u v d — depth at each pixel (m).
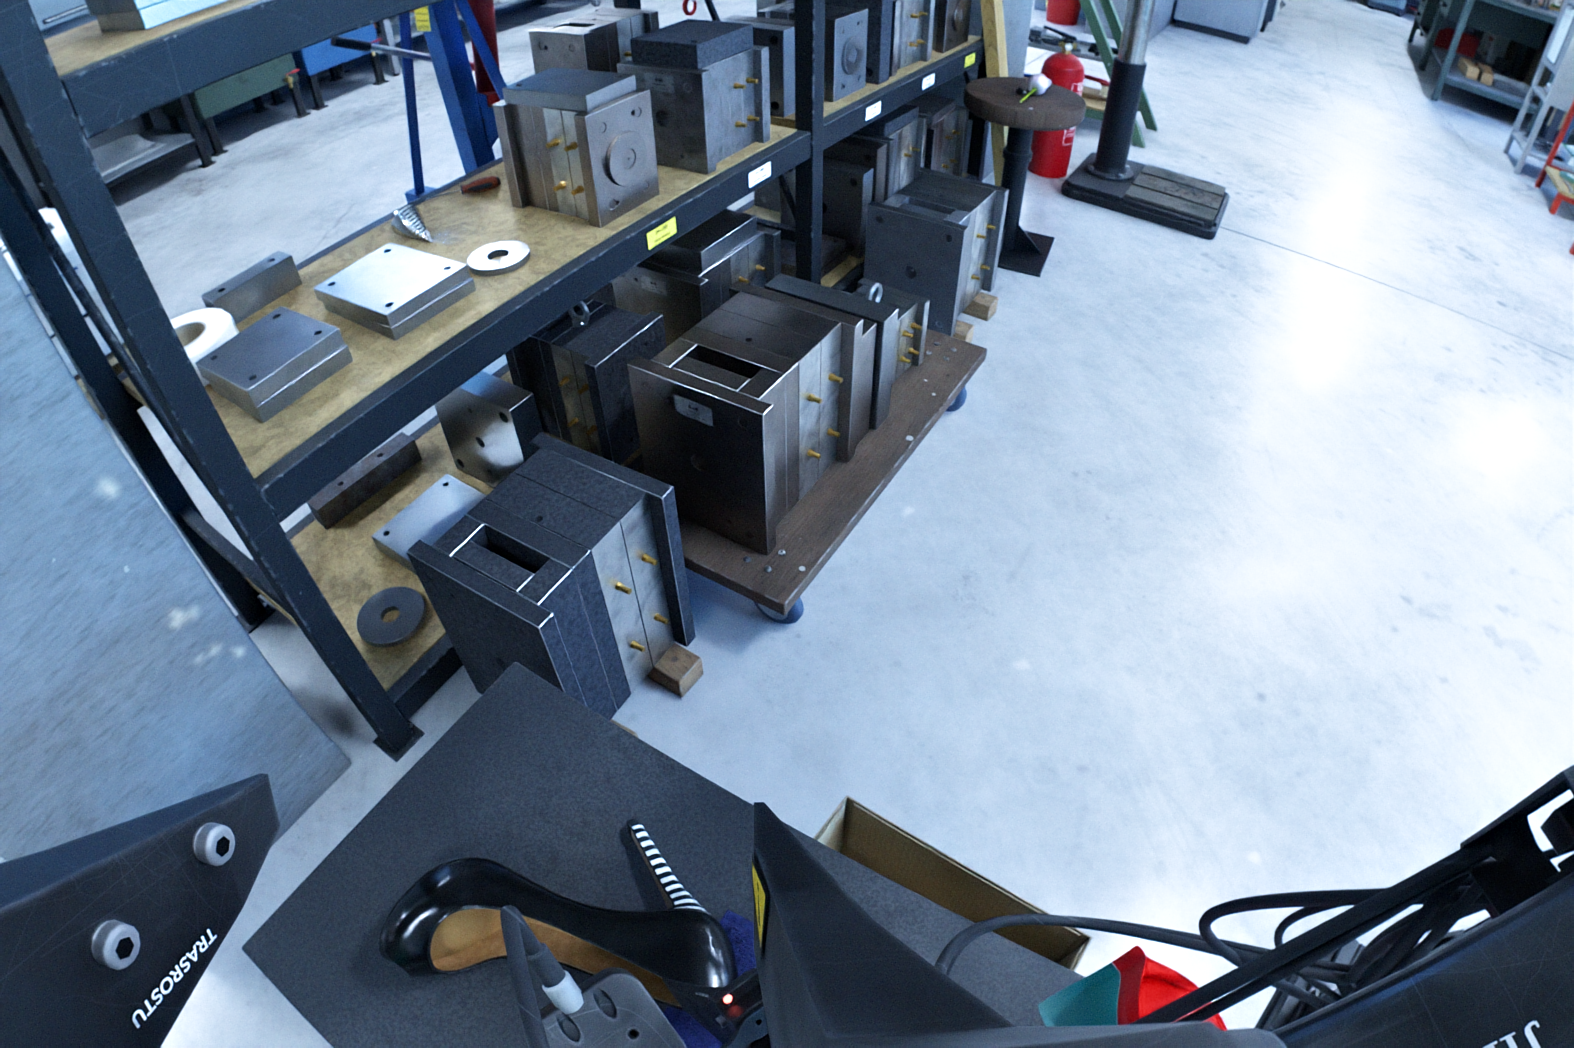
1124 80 2.491
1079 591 1.495
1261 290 2.314
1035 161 2.843
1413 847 1.095
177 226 2.871
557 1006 0.266
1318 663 1.359
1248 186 2.923
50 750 0.761
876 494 1.481
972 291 2.089
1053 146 2.765
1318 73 4.499
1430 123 3.945
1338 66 4.738
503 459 1.457
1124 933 0.401
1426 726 1.249
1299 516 1.625
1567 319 2.324
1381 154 3.396
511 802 0.590
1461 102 4.469
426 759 0.613
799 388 1.278
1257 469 1.731
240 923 1.042
